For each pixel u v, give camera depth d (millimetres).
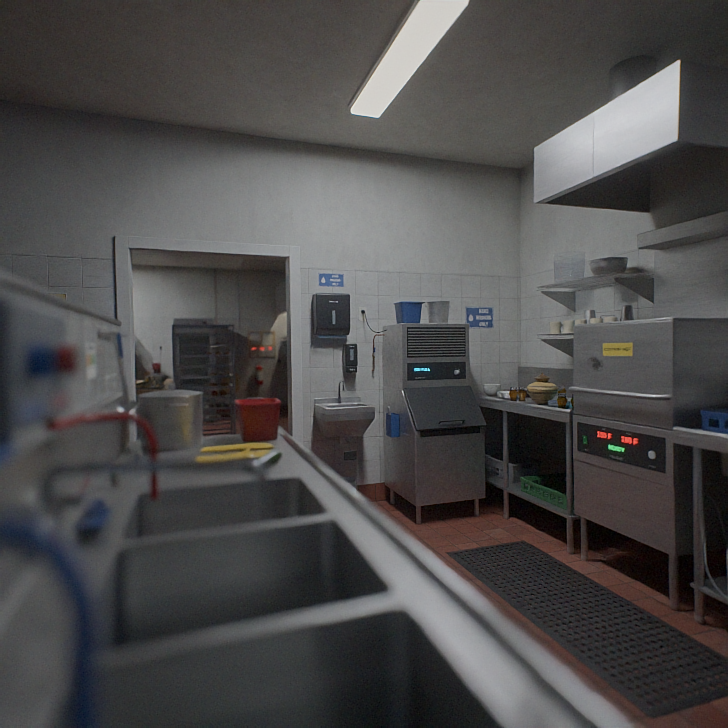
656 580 2838
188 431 2145
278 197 3979
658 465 2537
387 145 4123
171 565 1119
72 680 477
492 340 4654
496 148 4224
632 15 2598
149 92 3269
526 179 4635
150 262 9362
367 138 3982
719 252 2884
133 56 2881
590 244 3914
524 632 2325
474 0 2452
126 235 3630
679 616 2467
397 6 2482
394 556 1004
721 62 2973
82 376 1610
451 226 4488
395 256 4318
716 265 2901
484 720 611
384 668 813
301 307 4058
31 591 891
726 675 2031
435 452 3725
